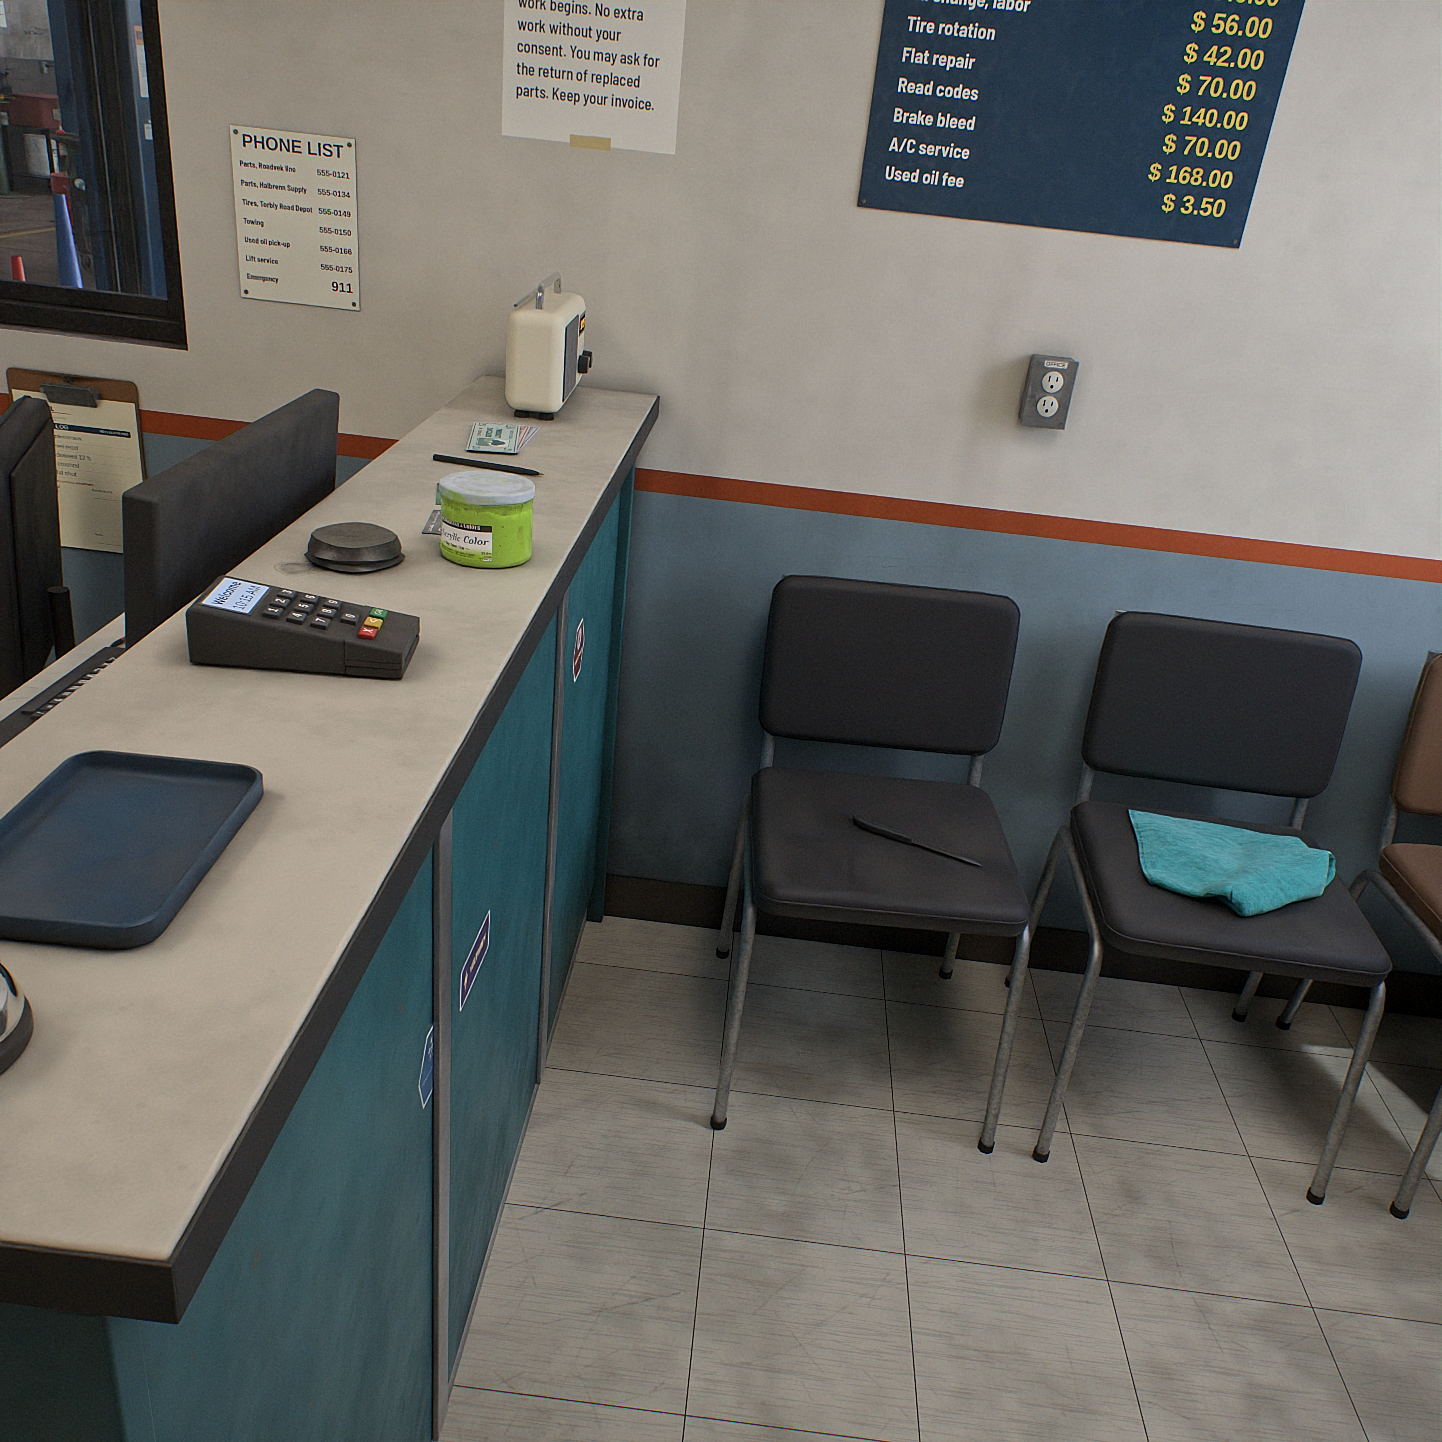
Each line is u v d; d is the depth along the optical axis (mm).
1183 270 2004
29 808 791
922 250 2017
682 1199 1957
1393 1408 1754
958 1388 1712
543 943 1887
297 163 2023
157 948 698
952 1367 1740
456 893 1238
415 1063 1150
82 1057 618
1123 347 2060
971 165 1957
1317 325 2026
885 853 2034
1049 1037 2401
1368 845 2423
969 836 2107
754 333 2090
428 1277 1331
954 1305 1832
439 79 1958
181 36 1958
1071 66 1890
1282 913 1988
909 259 2024
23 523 1901
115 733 909
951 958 2503
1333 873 2081
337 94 1978
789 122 1951
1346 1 1834
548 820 1794
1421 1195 2126
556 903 1996
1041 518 2192
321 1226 915
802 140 1960
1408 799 2205
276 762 895
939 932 2573
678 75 1932
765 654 2207
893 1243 1922
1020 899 1950
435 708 996
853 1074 2252
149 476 2270
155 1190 551
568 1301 1773
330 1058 886
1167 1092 2294
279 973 689
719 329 2091
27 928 685
